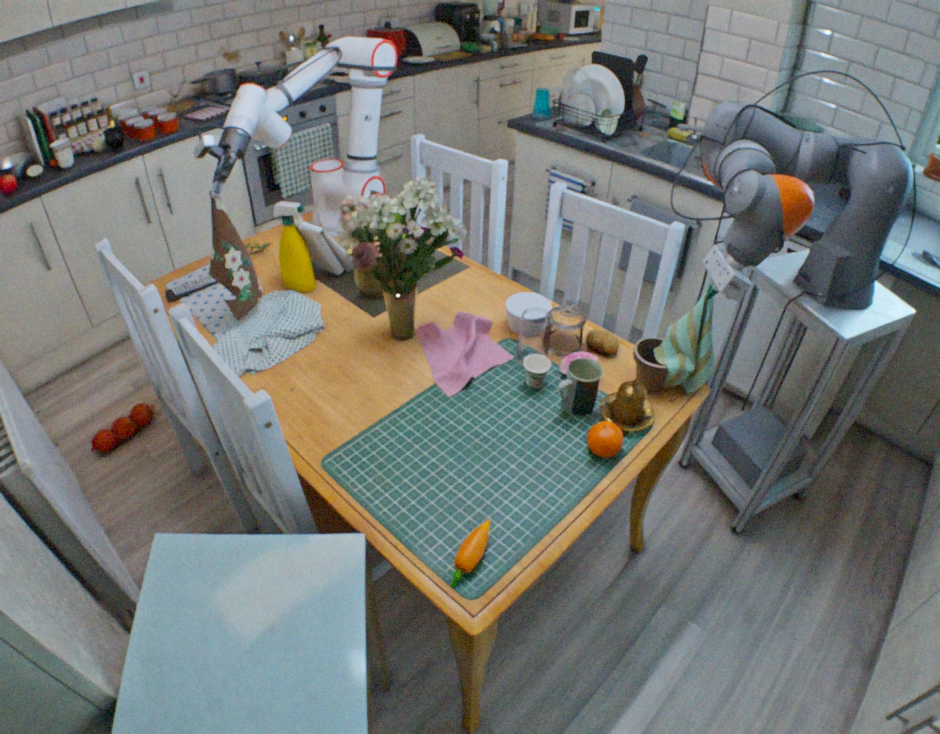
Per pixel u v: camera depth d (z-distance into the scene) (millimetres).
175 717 730
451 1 3823
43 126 2082
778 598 1723
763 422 1993
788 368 2187
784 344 1935
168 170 2396
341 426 1246
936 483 1797
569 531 1070
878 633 1599
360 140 1664
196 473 2013
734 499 1888
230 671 802
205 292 1621
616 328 1806
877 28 1775
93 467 2008
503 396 1332
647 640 1628
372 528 1058
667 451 1490
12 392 1290
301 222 1490
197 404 1443
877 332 1394
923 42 1681
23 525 895
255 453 1230
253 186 2783
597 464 1188
